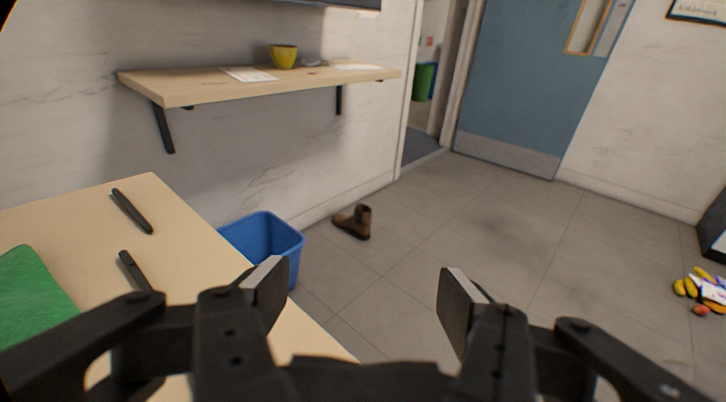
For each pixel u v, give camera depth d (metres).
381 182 2.109
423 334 1.182
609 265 1.640
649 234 1.943
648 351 1.203
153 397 0.219
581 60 2.053
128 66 0.833
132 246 0.346
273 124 1.266
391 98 1.821
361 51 1.477
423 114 3.879
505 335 0.063
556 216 2.030
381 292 1.343
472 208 2.020
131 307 0.071
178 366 0.076
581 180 2.433
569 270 1.576
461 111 2.650
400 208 1.941
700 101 1.858
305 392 0.051
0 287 0.265
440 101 2.989
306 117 1.385
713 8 1.668
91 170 0.863
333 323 1.188
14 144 0.726
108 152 0.876
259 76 0.899
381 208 1.921
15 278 0.276
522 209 2.069
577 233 1.878
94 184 0.882
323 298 1.287
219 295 0.080
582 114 2.176
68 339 0.058
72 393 0.055
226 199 1.239
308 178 1.558
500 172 2.560
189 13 0.889
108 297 0.287
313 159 1.530
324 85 0.988
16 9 0.630
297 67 1.101
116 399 0.068
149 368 0.073
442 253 1.604
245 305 0.077
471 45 2.430
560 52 2.097
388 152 2.042
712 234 1.768
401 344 1.137
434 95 2.990
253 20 1.034
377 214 1.860
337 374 0.056
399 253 1.574
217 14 0.945
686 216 2.095
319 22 1.233
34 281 0.277
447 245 1.665
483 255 1.619
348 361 0.061
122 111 0.863
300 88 0.922
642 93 2.018
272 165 1.349
